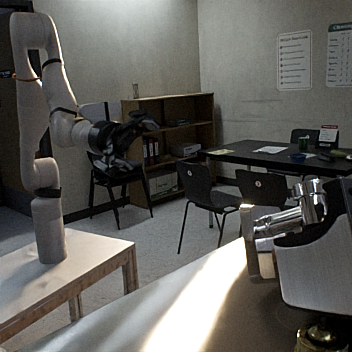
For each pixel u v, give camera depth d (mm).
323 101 4102
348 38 3795
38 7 3672
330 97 4040
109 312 890
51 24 1056
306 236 768
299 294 771
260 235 941
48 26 1049
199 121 5089
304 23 4082
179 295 942
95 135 812
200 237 3622
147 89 4679
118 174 3945
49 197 1241
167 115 4924
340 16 3810
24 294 1099
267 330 796
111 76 4314
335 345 741
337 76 3944
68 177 4117
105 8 4154
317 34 4007
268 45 4433
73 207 4204
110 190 3883
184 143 5109
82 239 1461
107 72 4273
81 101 4104
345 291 690
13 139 4305
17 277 1200
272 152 3392
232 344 761
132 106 4294
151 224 4015
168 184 4702
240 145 3833
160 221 4084
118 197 4595
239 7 4607
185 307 892
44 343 796
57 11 3802
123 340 791
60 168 4041
